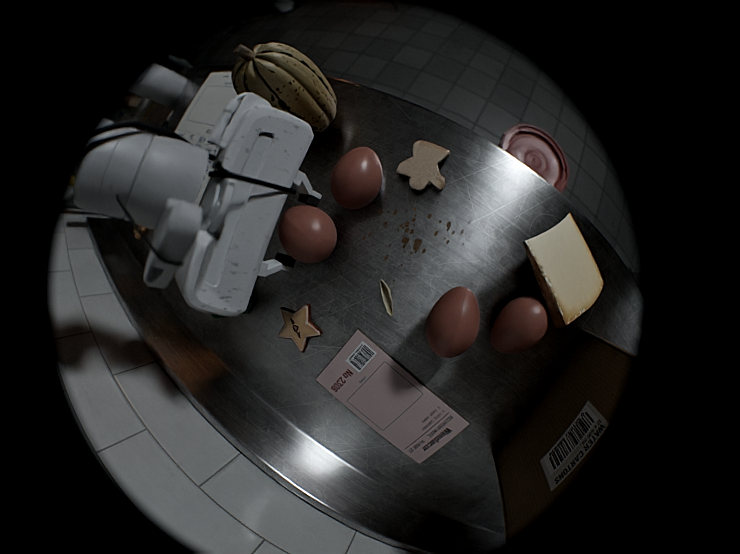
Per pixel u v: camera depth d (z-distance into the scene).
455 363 0.307
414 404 0.322
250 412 0.361
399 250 0.318
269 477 0.295
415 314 0.318
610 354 0.164
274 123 0.195
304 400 0.377
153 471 0.194
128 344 0.329
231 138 0.182
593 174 0.821
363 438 0.354
